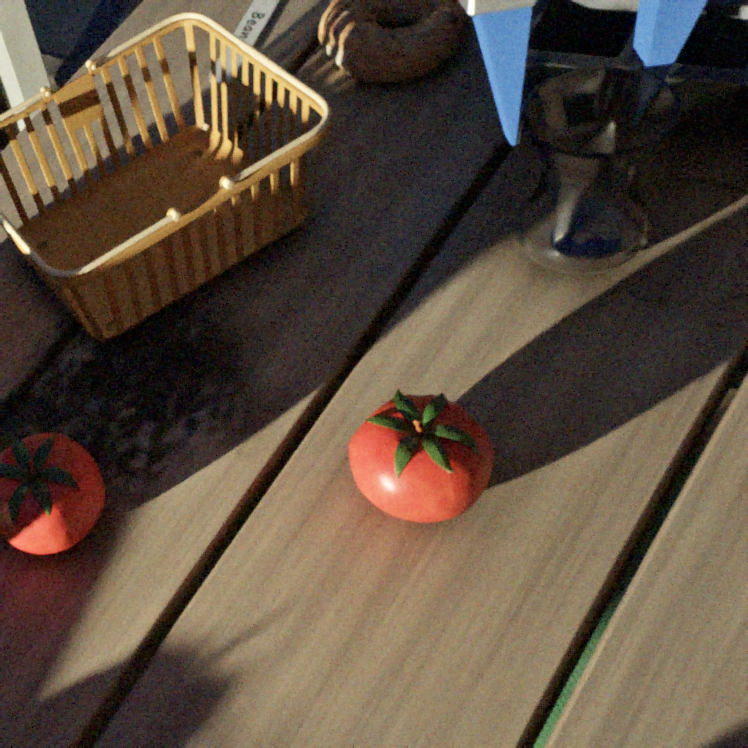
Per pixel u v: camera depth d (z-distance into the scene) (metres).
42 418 0.602
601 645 0.456
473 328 0.562
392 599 0.488
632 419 0.510
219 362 0.593
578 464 0.503
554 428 0.517
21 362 0.632
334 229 0.628
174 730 0.479
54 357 0.638
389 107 0.676
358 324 0.583
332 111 0.688
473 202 0.616
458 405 0.498
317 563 0.507
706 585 0.458
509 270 0.578
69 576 0.538
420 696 0.460
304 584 0.503
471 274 0.583
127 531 0.545
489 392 0.537
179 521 0.540
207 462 0.556
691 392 0.510
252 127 0.699
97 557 0.540
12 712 0.504
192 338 0.608
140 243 0.554
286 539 0.519
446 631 0.473
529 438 0.517
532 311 0.559
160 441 0.572
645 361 0.526
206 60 0.753
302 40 0.737
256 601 0.504
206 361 0.595
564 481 0.500
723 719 0.428
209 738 0.473
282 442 0.553
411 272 0.599
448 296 0.578
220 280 0.628
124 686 0.506
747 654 0.439
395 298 0.595
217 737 0.472
